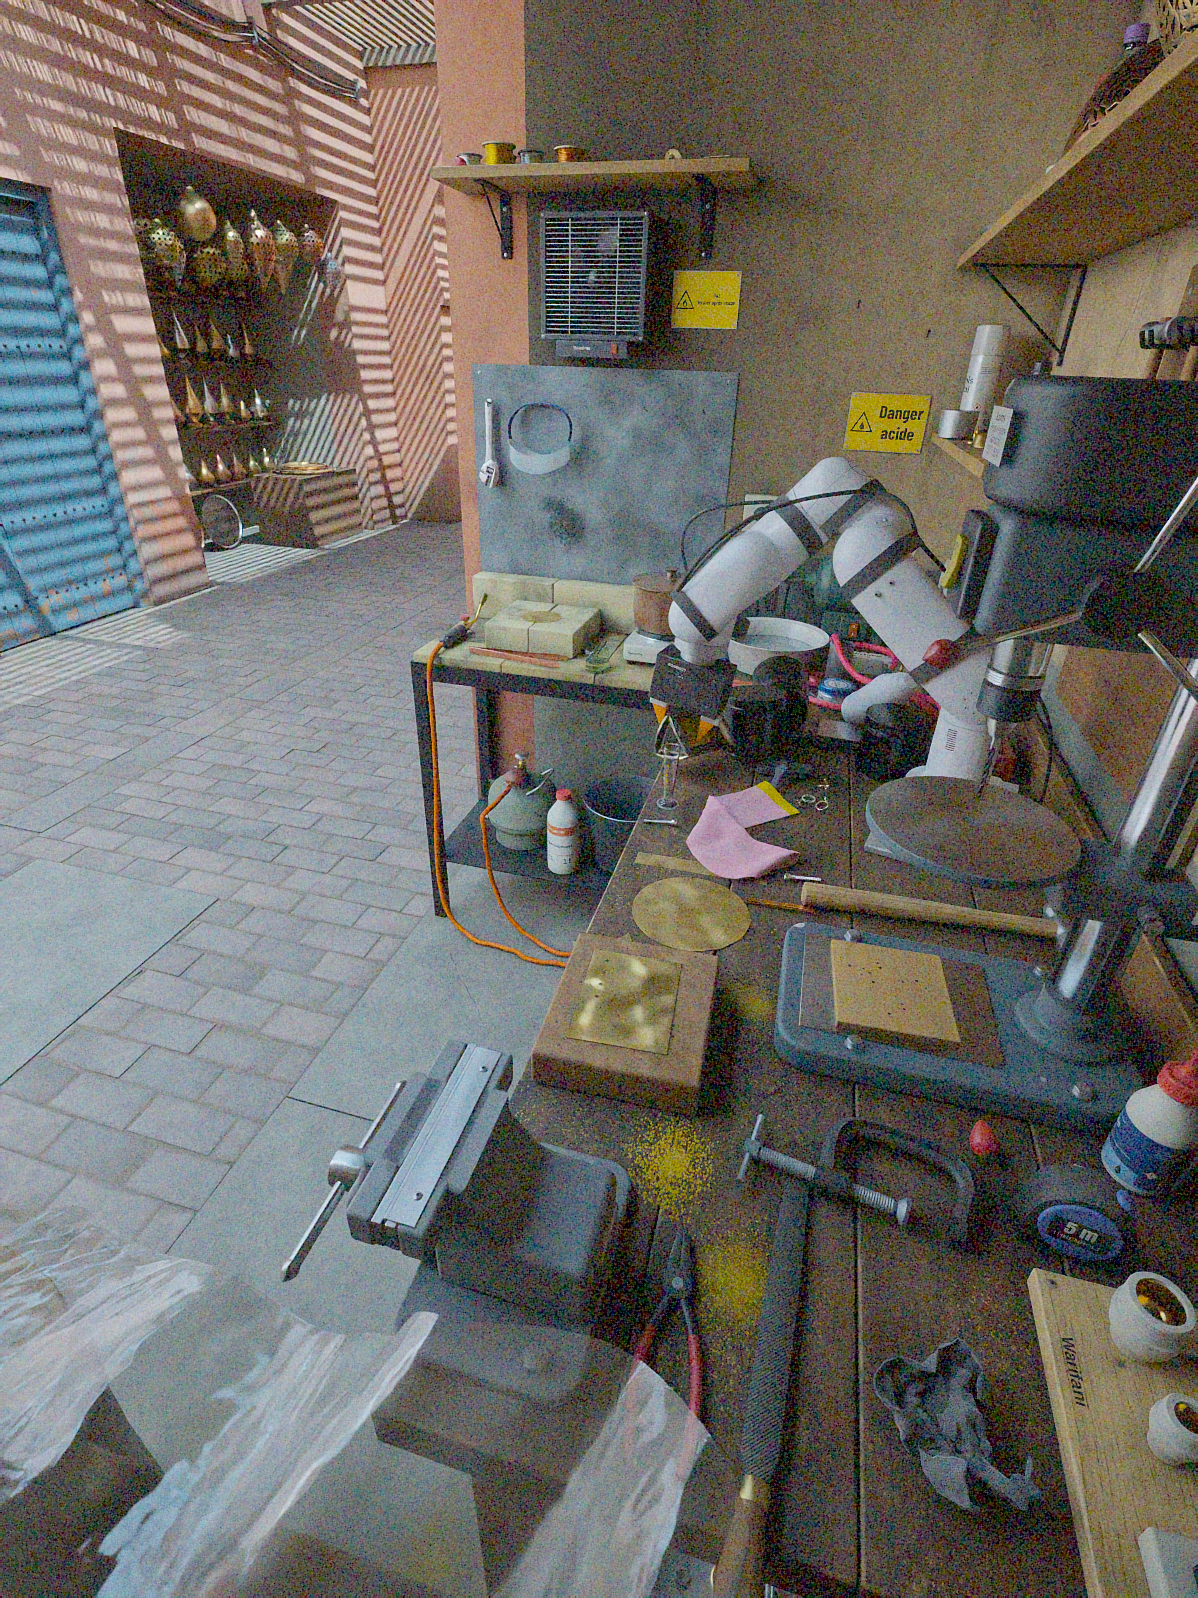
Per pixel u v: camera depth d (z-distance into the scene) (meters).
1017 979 0.781
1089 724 1.035
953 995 0.755
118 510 4.550
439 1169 0.478
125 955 2.060
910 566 0.828
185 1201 1.468
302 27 5.289
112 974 1.996
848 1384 0.491
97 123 4.002
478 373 1.899
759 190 1.586
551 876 2.086
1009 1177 0.622
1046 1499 0.441
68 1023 1.846
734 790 1.179
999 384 1.630
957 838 0.630
